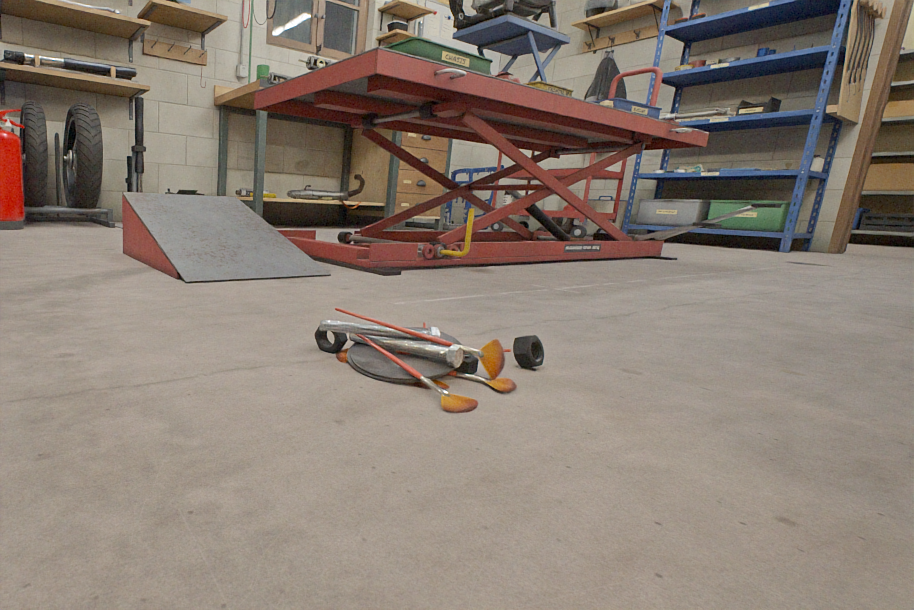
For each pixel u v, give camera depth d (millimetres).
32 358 519
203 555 244
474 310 863
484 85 1300
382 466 334
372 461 340
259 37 3385
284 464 331
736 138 3381
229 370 509
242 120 3438
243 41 3313
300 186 3782
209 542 253
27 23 2692
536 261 1767
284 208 3747
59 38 2783
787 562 257
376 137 1799
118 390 444
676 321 843
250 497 293
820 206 3045
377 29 3867
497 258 1549
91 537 253
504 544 261
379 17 3855
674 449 377
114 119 3012
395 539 261
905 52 4347
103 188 3056
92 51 2880
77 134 2379
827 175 2999
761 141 3273
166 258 1106
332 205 3970
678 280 1399
